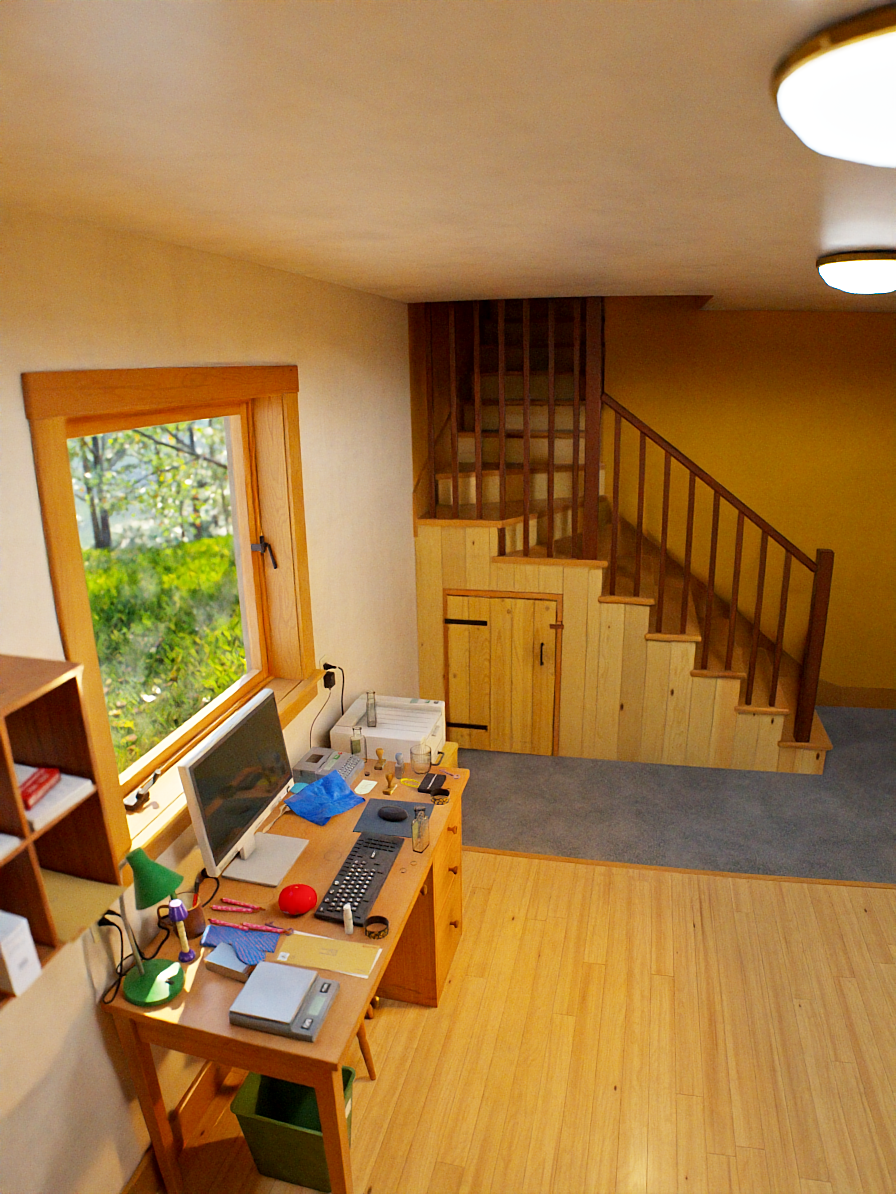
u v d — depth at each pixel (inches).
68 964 61.33
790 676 185.68
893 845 127.62
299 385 103.20
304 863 84.93
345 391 119.80
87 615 62.79
